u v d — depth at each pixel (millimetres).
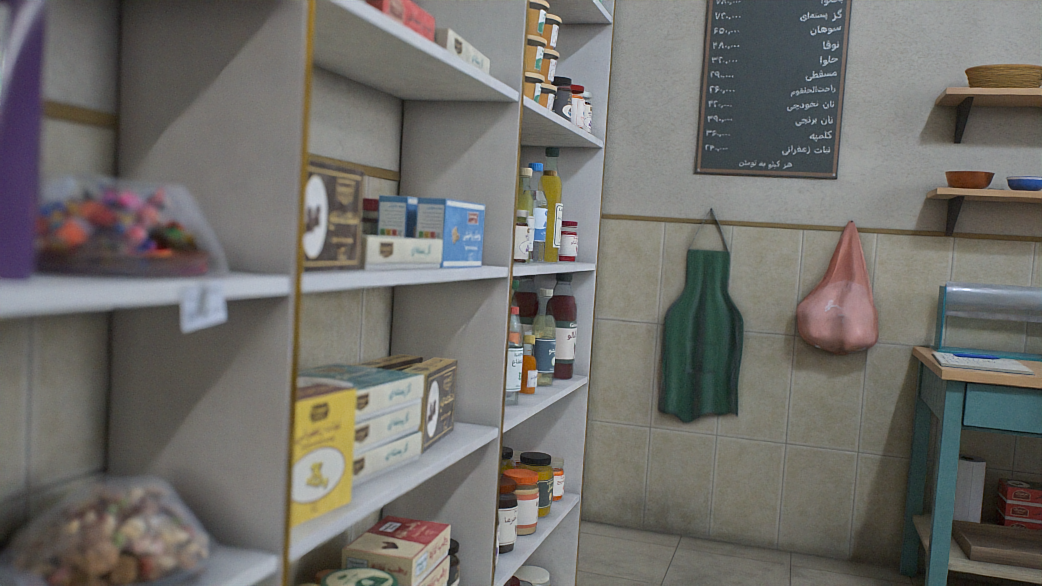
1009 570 2668
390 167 1721
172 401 1023
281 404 982
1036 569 2692
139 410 1036
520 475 2097
